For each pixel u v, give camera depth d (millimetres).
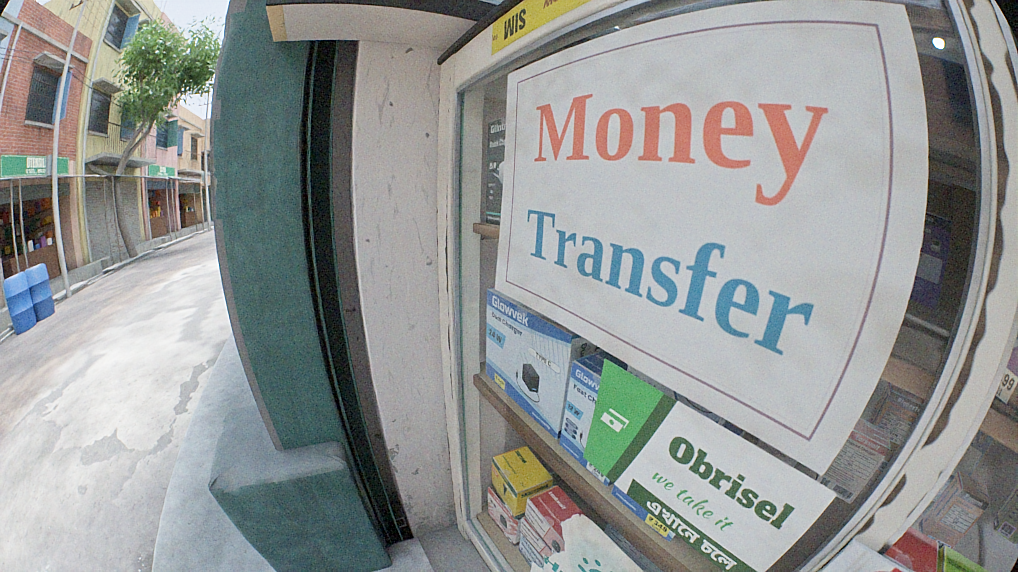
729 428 194
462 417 484
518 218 276
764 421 116
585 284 216
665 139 144
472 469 542
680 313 155
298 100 293
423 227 429
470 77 295
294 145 312
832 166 75
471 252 414
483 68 269
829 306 87
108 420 828
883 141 52
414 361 484
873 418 214
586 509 605
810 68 68
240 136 270
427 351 491
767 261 111
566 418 320
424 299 463
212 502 644
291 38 247
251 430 428
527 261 273
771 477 109
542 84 216
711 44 103
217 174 269
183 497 606
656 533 216
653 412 179
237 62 230
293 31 232
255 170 296
